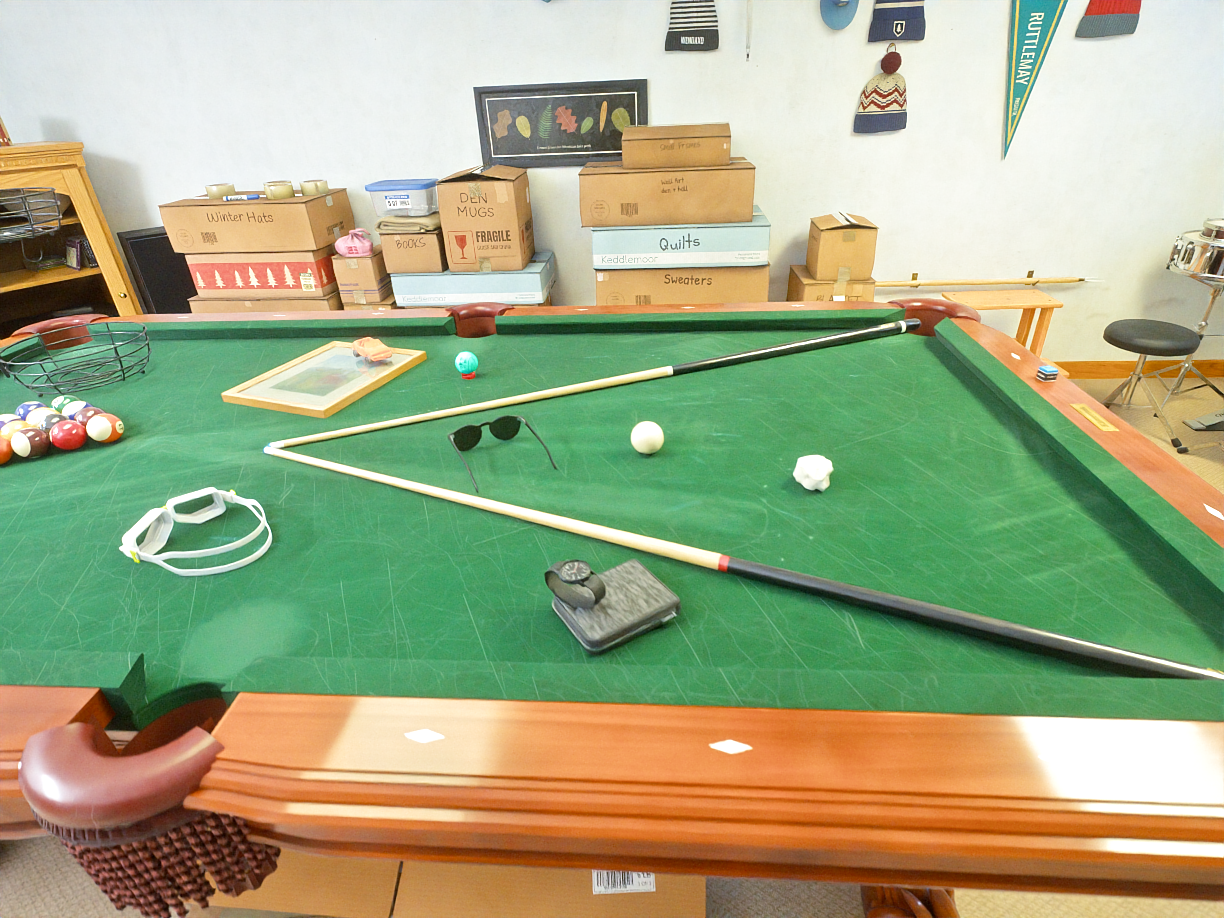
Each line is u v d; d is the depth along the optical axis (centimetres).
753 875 59.7
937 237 289.3
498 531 95.3
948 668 70.2
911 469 105.5
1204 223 258.4
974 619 72.8
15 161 257.0
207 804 57.9
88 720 64.1
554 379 144.0
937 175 277.3
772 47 259.1
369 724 62.1
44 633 80.6
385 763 58.4
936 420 119.8
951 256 292.8
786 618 77.6
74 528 100.6
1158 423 273.0
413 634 77.9
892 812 53.4
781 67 262.2
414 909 111.6
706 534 92.6
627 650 74.3
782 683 64.2
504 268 271.7
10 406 143.4
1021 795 53.4
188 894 63.2
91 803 55.9
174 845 60.8
